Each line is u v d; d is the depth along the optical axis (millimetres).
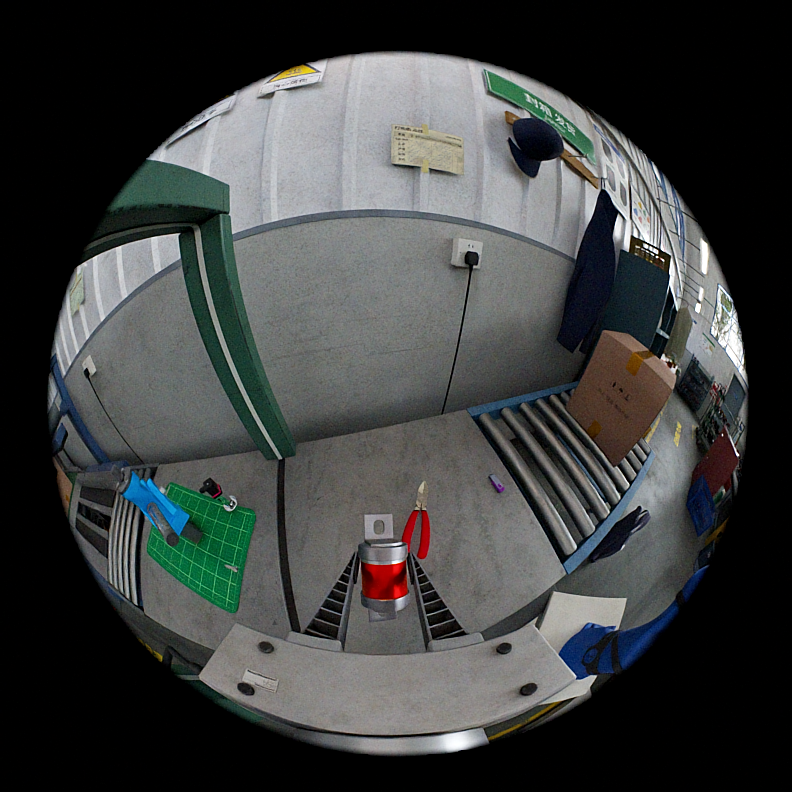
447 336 718
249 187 253
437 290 597
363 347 658
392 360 721
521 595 297
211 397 574
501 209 454
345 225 408
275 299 476
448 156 306
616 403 501
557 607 245
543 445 1360
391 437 648
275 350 569
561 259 592
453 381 868
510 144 250
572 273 645
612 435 526
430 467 572
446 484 532
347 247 449
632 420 436
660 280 351
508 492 505
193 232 163
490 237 506
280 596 294
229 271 249
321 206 366
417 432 665
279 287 460
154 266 232
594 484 909
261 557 354
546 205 438
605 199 286
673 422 1459
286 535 408
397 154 291
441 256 526
